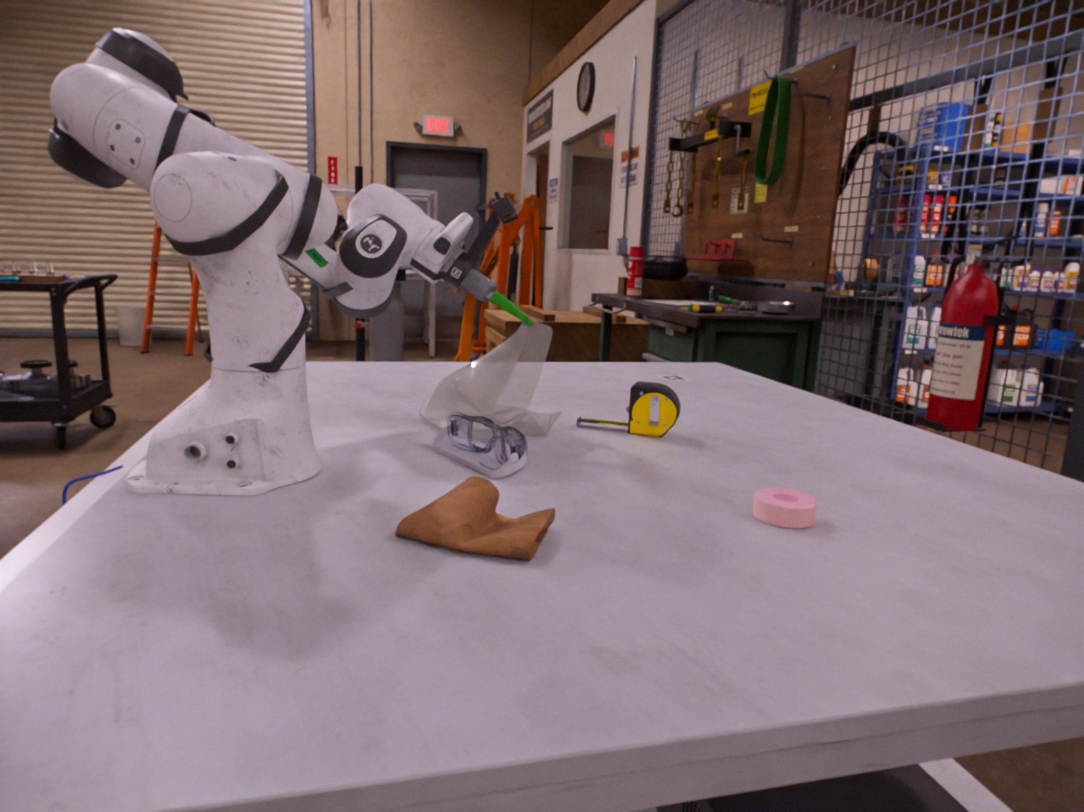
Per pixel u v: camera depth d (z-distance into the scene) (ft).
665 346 9.076
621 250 15.237
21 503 8.862
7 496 9.076
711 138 9.949
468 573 2.100
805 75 8.504
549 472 3.101
